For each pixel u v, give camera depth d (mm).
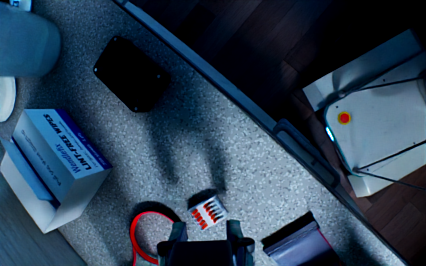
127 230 339
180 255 122
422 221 995
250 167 288
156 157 318
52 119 315
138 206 330
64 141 301
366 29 1013
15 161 262
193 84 298
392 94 818
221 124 293
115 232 345
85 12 333
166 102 309
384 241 253
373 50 879
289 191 279
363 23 1014
